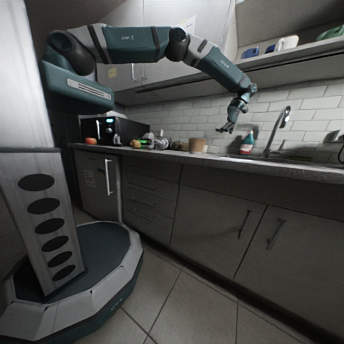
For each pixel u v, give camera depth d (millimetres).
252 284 529
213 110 935
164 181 630
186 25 630
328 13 540
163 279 664
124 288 497
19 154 266
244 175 439
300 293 444
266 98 770
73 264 440
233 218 498
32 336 352
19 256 735
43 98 279
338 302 395
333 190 339
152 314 525
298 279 436
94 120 916
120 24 813
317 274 404
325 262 386
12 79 240
